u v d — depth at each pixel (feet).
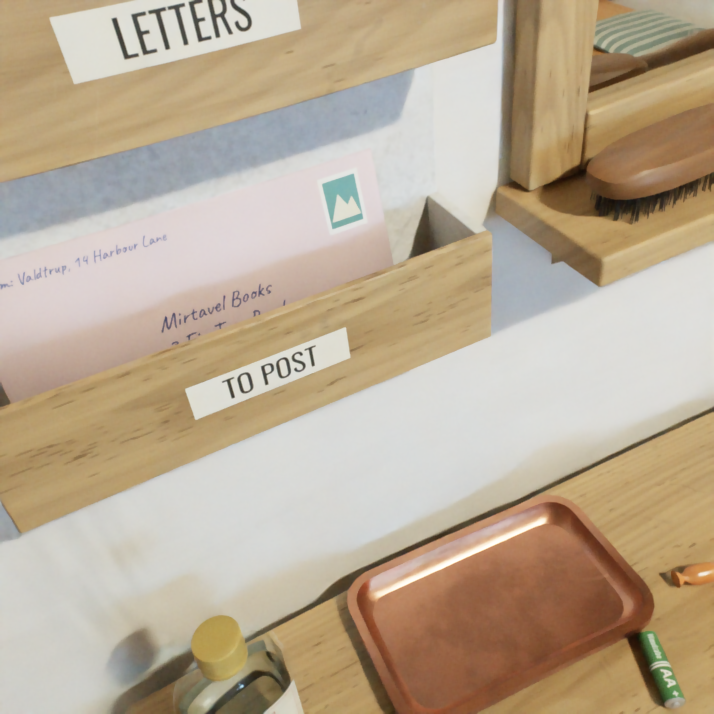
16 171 0.994
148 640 1.961
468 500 2.281
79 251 1.285
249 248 1.401
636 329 2.184
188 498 1.754
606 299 2.048
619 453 2.523
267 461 1.804
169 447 1.351
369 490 2.040
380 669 1.889
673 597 2.024
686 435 2.421
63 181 1.221
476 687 1.887
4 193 1.194
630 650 1.930
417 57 1.156
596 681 1.881
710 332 2.361
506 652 1.943
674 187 1.463
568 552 2.138
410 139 1.463
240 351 1.304
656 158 1.452
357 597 2.043
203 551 1.874
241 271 1.410
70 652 1.855
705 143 1.473
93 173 1.234
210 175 1.321
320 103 1.341
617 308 2.091
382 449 1.972
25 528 1.309
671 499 2.248
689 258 2.109
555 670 1.864
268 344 1.323
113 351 1.366
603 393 2.289
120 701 2.041
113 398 1.242
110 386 1.227
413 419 1.962
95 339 1.346
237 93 1.062
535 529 2.202
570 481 2.324
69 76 0.962
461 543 2.153
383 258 1.524
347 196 1.445
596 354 2.165
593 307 2.042
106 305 1.333
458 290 1.461
